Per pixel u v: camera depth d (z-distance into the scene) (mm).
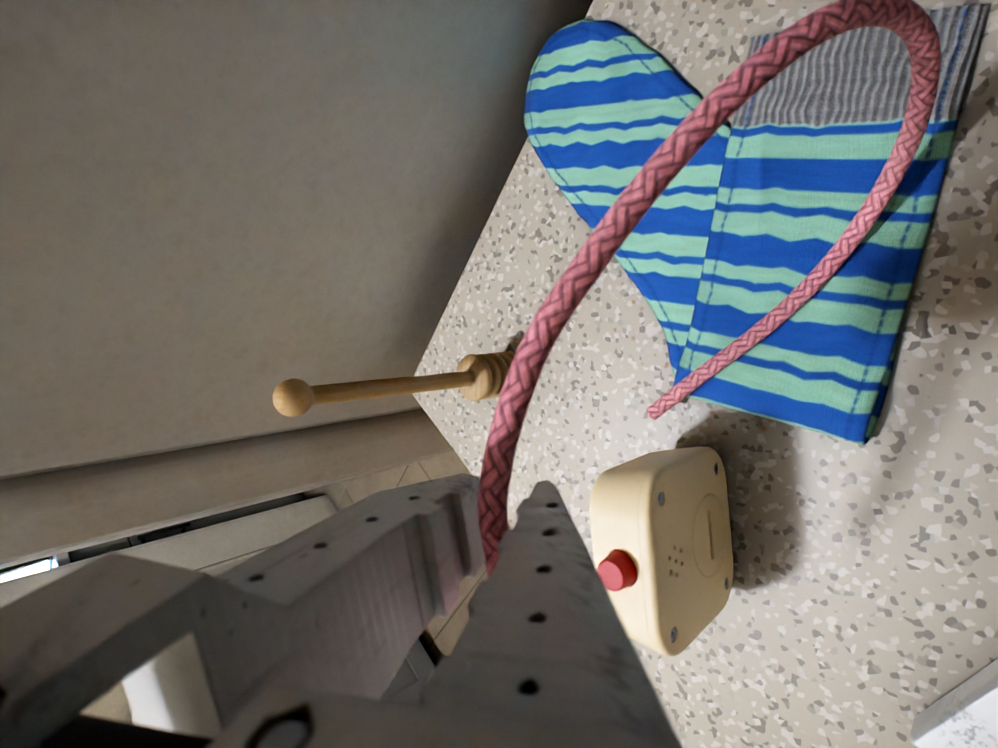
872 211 138
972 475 139
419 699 1637
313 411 304
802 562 169
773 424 172
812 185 155
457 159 246
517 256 241
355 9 178
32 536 243
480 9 204
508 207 242
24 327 182
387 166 226
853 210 149
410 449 400
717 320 176
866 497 156
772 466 173
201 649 50
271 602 58
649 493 147
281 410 170
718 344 175
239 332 238
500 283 249
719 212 174
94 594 50
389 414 374
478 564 98
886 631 155
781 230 161
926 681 149
